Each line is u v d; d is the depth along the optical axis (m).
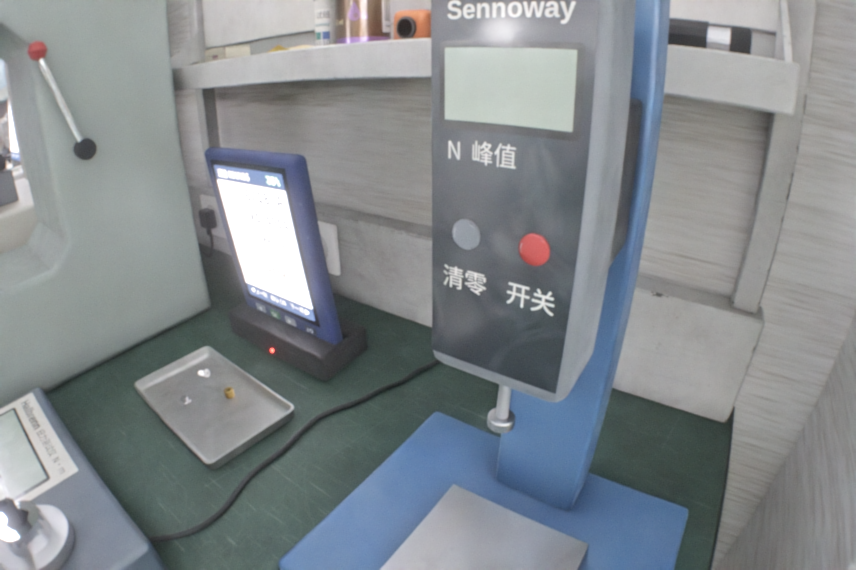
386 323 0.699
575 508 0.349
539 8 0.132
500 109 0.153
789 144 0.352
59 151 0.470
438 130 0.170
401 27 0.427
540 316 0.175
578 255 0.158
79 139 0.477
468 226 0.177
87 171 0.508
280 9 0.660
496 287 0.181
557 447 0.326
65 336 0.527
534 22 0.135
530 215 0.162
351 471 0.441
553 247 0.161
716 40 0.303
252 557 0.346
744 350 0.433
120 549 0.273
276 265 0.564
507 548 0.311
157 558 0.290
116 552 0.270
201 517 0.378
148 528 0.359
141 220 0.591
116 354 0.600
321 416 0.508
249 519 0.382
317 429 0.495
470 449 0.416
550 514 0.345
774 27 0.331
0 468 0.318
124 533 0.286
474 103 0.158
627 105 0.161
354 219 0.699
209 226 0.896
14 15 0.370
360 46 0.423
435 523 0.334
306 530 0.375
